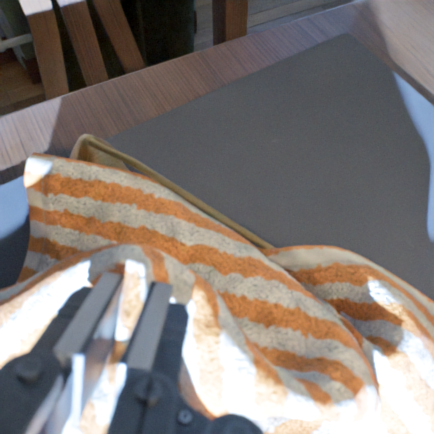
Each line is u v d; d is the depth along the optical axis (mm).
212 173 242
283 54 303
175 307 107
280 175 246
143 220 174
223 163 247
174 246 170
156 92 275
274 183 242
